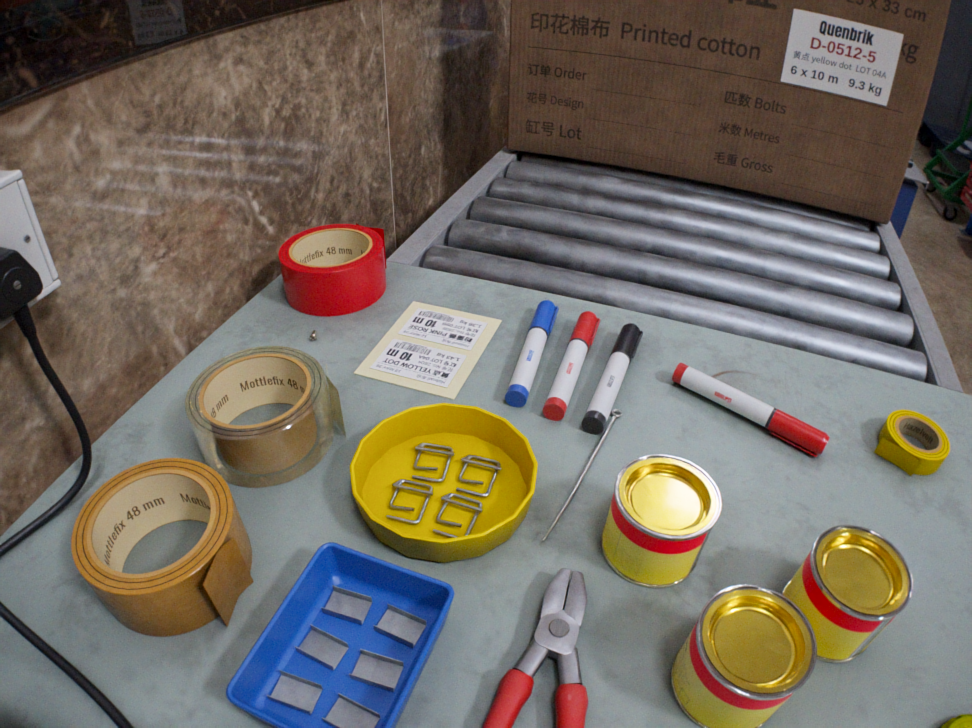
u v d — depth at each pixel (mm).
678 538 325
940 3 572
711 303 603
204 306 586
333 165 738
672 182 884
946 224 2625
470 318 579
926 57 620
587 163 922
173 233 521
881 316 594
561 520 401
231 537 341
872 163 735
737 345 548
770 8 674
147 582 307
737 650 278
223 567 334
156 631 327
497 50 1163
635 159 877
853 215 789
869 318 597
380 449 438
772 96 742
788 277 677
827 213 814
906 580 292
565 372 492
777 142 777
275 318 586
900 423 444
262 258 656
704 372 518
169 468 372
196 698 303
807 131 750
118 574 310
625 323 574
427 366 524
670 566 344
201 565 317
